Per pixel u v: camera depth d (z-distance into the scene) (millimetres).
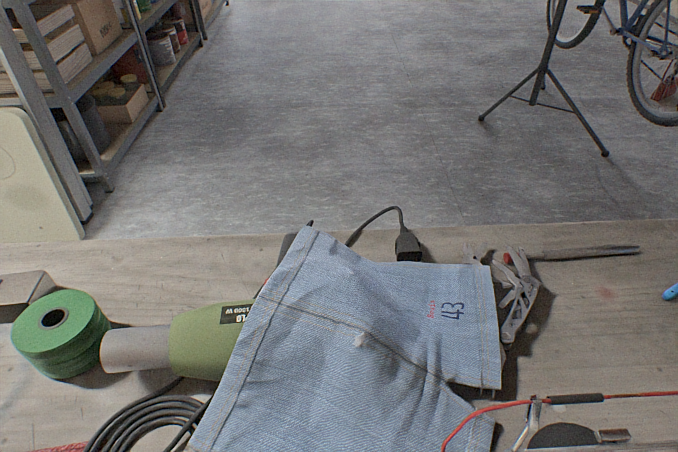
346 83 3035
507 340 394
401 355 350
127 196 2063
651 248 510
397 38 3767
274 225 1889
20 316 384
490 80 3058
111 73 2939
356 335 339
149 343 357
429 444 333
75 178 1824
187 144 2425
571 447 273
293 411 348
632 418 357
